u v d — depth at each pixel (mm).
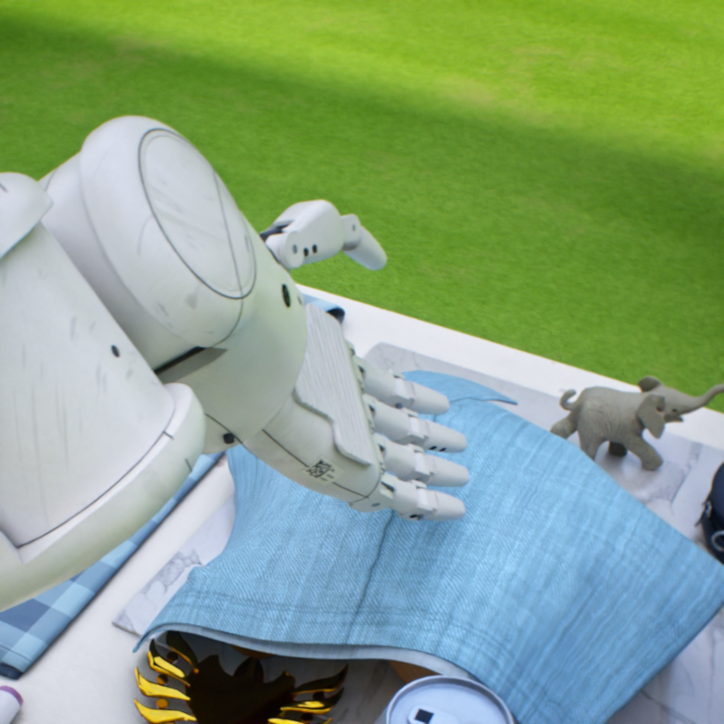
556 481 643
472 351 960
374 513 653
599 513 627
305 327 452
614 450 853
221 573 687
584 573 610
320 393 498
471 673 588
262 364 433
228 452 814
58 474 339
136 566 793
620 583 615
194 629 680
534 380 930
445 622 595
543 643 608
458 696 551
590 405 816
